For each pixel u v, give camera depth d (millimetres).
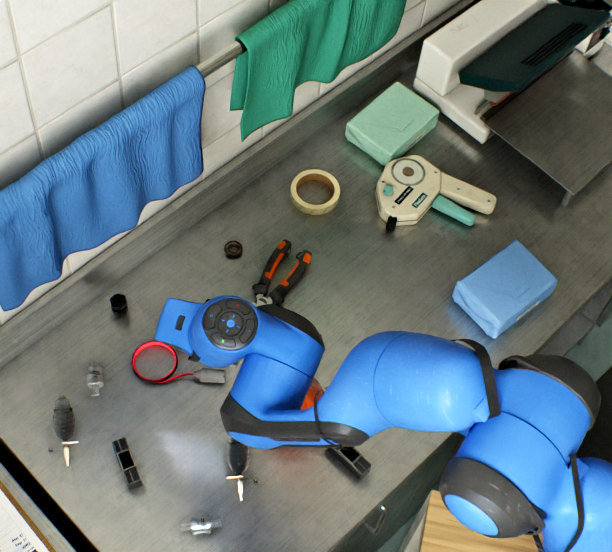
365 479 1681
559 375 1070
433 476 2204
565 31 2001
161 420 1709
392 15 1749
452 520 1656
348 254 1910
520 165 2053
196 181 1860
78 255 1726
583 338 2842
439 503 1670
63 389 1725
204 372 1735
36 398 1712
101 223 1529
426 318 1850
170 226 1854
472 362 1065
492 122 2027
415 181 1965
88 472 1651
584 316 2777
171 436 1696
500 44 2035
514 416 1045
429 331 1837
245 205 1952
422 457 1708
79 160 1370
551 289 1858
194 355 1392
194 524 1590
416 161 1992
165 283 1849
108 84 1467
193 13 1500
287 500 1652
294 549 1609
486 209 1960
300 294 1858
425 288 1884
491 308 1801
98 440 1682
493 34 2030
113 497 1632
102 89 1464
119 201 1501
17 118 1362
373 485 1676
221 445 1694
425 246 1932
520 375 1081
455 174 2028
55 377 1736
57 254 1486
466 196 1962
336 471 1685
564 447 1044
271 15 1524
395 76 2139
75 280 1736
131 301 1825
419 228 1953
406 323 1842
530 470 1020
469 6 2174
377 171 2018
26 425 1685
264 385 1308
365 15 1689
